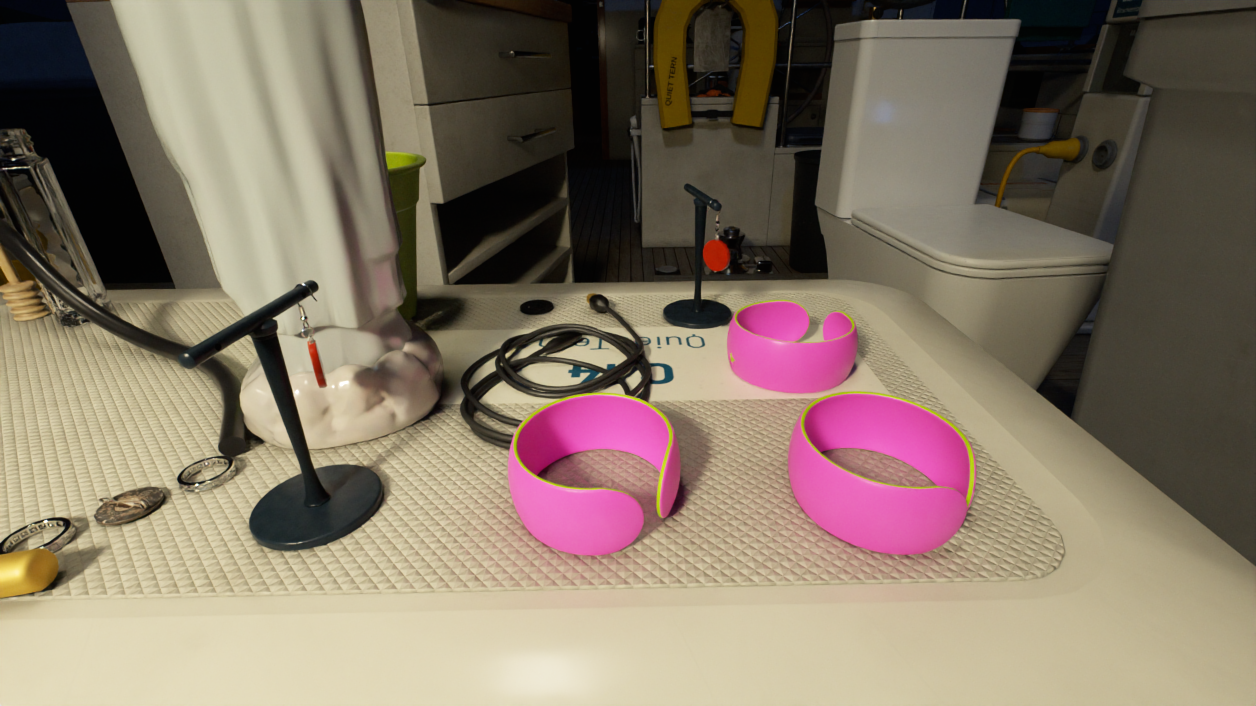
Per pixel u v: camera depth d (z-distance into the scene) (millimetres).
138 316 438
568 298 463
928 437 257
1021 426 300
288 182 238
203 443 288
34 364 368
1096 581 208
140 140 1064
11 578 198
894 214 1331
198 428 300
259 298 255
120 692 178
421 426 300
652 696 176
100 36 991
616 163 5243
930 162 1407
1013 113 3233
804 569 212
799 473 233
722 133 2582
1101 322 548
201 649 189
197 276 1176
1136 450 516
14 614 200
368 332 281
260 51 219
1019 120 3184
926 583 208
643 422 267
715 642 190
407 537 229
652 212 2732
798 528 231
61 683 181
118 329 371
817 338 389
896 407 263
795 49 4653
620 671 182
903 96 1331
